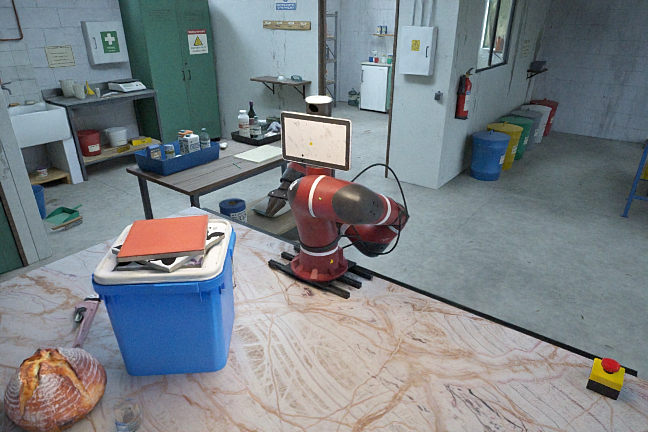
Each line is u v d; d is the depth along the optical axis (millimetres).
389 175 5086
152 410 1057
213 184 2737
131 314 1060
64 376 1024
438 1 4093
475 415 1046
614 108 6511
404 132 4777
